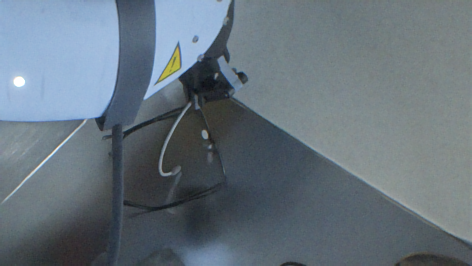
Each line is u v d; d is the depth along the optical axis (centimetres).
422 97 71.5
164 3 30.2
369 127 71.5
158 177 74.8
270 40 78.7
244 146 73.9
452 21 74.3
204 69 53.7
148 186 74.6
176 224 71.9
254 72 77.5
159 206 72.8
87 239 73.6
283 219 69.4
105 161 77.3
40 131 74.0
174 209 72.7
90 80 30.0
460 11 74.5
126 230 73.0
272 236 68.9
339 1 78.6
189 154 75.1
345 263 66.2
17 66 28.6
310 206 69.4
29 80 29.3
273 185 71.2
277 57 77.6
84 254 73.0
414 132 70.1
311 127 73.0
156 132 77.3
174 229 71.7
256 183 71.8
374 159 69.9
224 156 74.0
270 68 77.2
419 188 67.6
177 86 79.2
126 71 30.4
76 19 28.2
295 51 77.3
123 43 29.4
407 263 63.0
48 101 30.6
